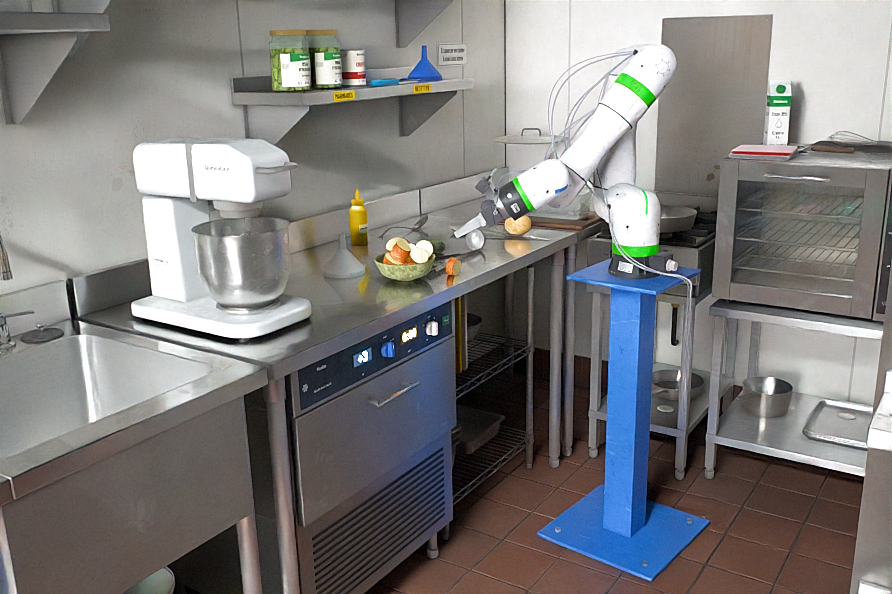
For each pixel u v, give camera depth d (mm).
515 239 2960
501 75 3838
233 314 2046
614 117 2415
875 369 3315
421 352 2410
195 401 1681
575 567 2666
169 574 2016
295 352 1916
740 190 3026
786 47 3206
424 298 2304
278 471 1980
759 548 2742
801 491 3081
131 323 2145
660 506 2973
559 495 3088
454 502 2834
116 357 2030
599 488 3101
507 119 3912
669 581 2586
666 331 3745
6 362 1935
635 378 2637
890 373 1569
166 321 2098
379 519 2369
